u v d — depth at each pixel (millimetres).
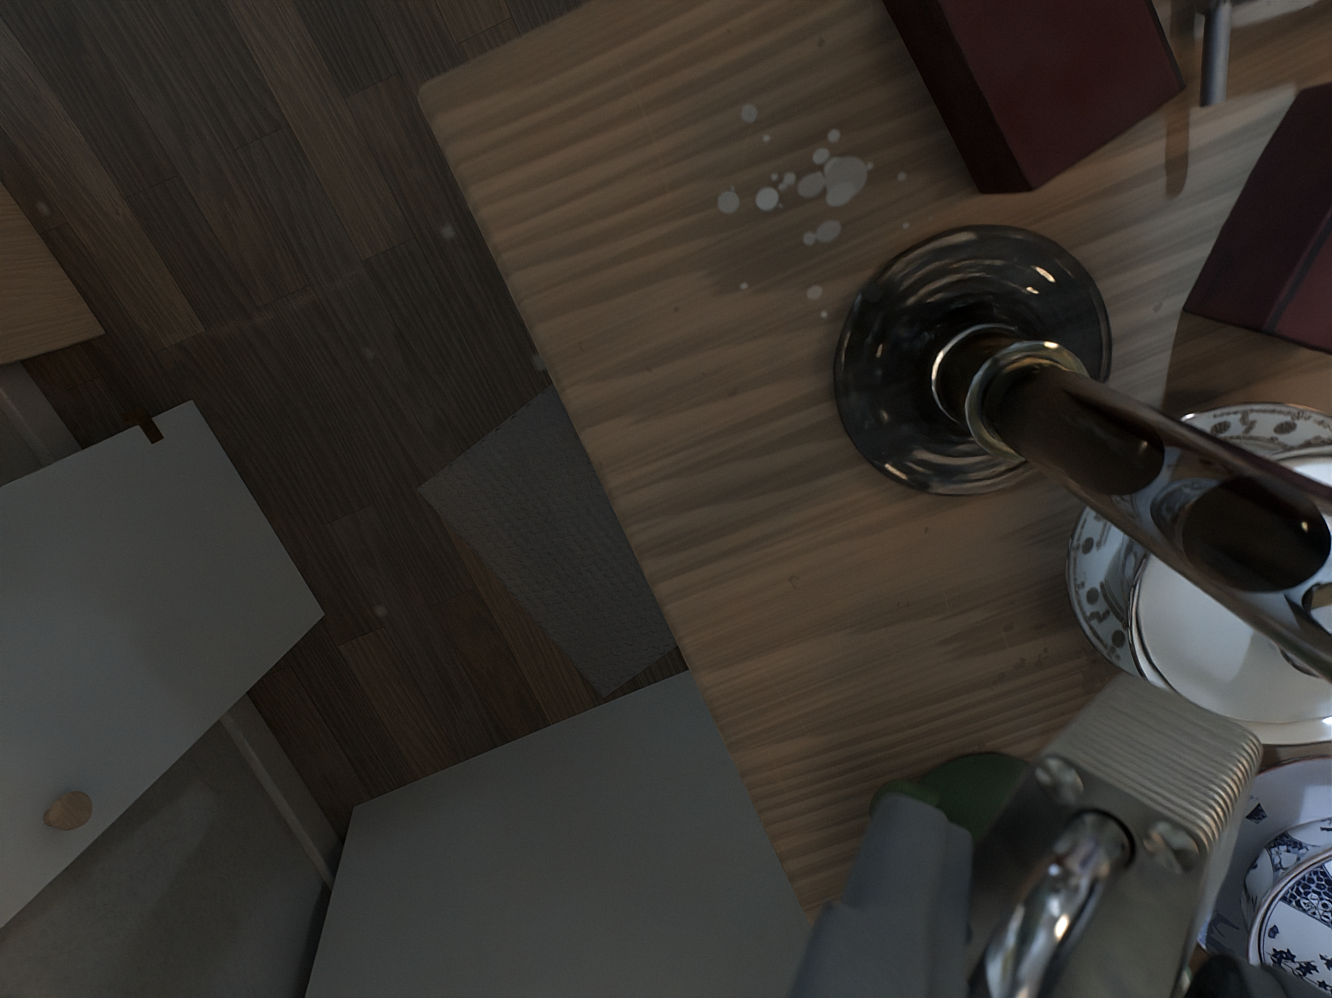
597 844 1097
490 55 346
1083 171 360
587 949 993
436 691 1276
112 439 1030
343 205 1084
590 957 984
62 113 1055
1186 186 363
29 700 873
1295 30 348
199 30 1031
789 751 435
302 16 1027
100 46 1036
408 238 1096
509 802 1209
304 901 1246
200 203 1082
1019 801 118
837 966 90
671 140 354
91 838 886
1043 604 414
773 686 425
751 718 430
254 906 1158
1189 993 118
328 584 1226
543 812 1171
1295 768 428
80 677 919
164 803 1085
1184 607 340
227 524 1133
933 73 334
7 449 1080
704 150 355
